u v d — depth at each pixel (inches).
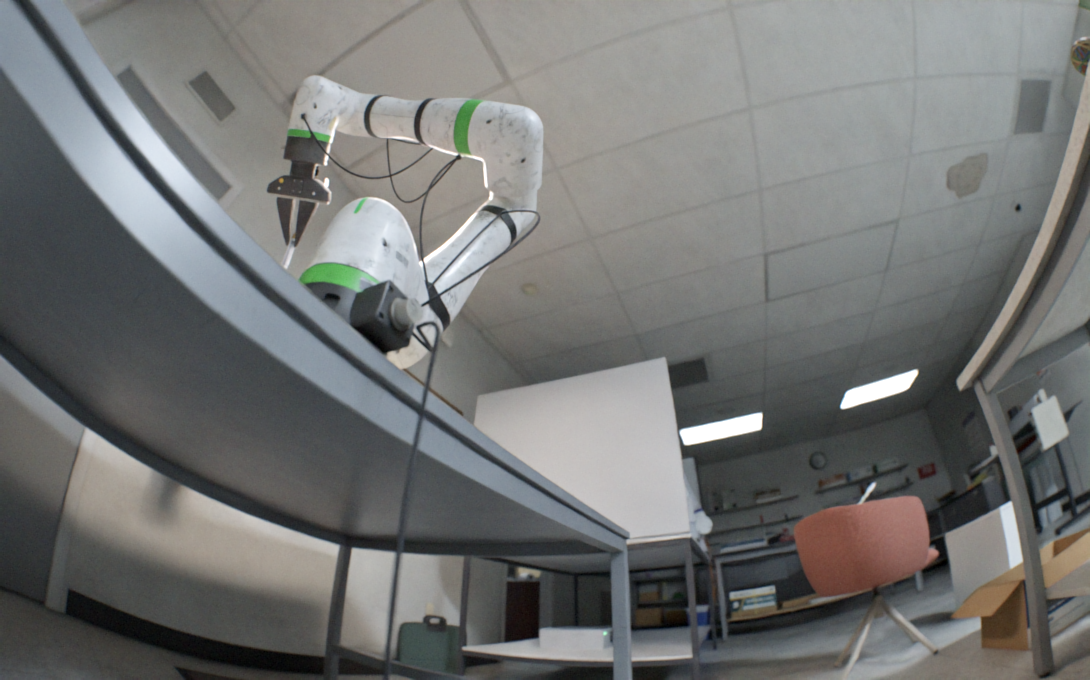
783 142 84.24
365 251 17.74
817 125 79.32
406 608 77.45
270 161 72.32
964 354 156.88
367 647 63.36
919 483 188.02
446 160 91.24
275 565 53.68
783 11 59.59
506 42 69.42
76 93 4.24
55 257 8.80
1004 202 83.47
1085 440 57.69
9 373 18.15
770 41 65.41
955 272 113.02
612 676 78.57
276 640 46.78
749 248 111.99
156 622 28.74
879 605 44.95
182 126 50.35
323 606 58.94
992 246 99.80
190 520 42.37
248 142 66.66
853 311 133.63
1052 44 33.99
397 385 16.13
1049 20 29.55
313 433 20.93
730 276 121.50
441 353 120.36
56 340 14.34
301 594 55.89
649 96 78.37
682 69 72.92
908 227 99.94
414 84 75.18
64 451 25.13
